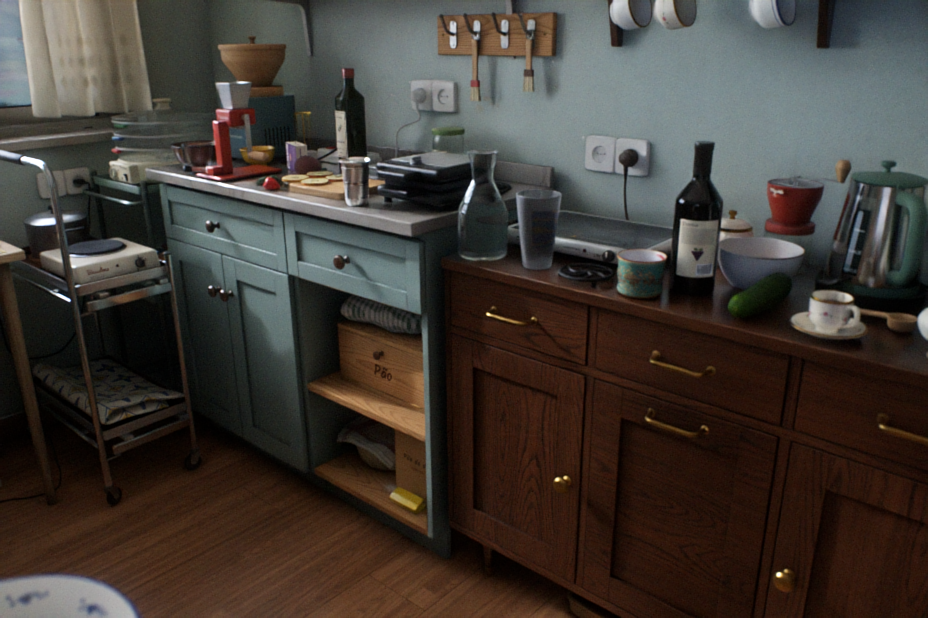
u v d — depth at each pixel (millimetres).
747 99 1556
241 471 2319
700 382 1286
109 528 2053
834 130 1462
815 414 1168
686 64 1621
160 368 2762
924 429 1069
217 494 2203
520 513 1669
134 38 2486
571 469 1528
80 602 633
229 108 2026
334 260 1747
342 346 2025
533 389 1551
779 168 1549
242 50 2208
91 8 2360
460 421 1710
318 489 2224
